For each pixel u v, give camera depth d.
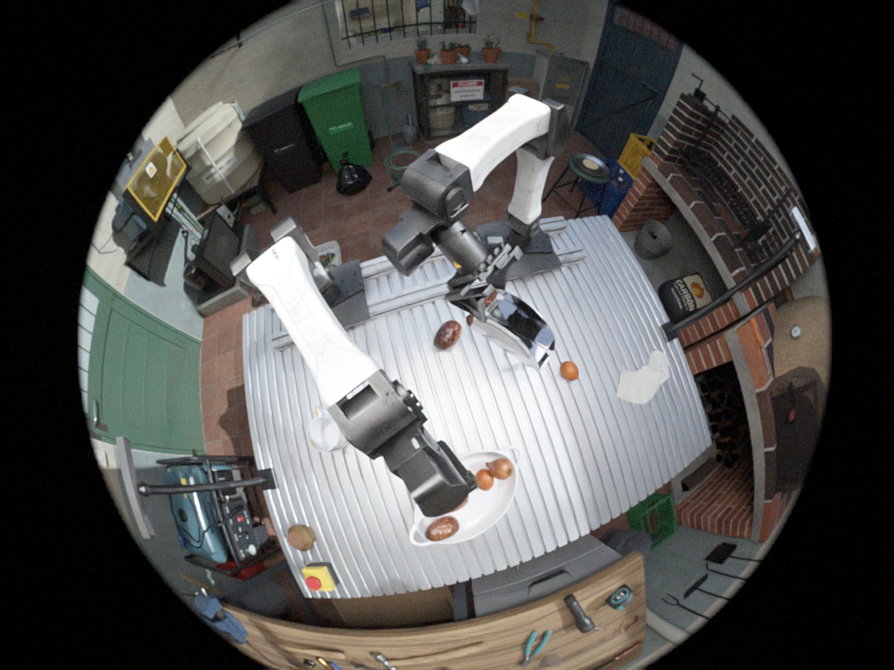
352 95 1.380
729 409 1.155
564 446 0.621
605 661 0.304
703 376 1.453
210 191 1.411
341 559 0.511
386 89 1.791
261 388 0.652
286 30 0.742
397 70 1.619
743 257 0.900
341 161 1.698
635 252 1.773
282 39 0.824
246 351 0.687
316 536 0.528
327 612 0.982
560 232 0.811
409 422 0.272
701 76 0.567
